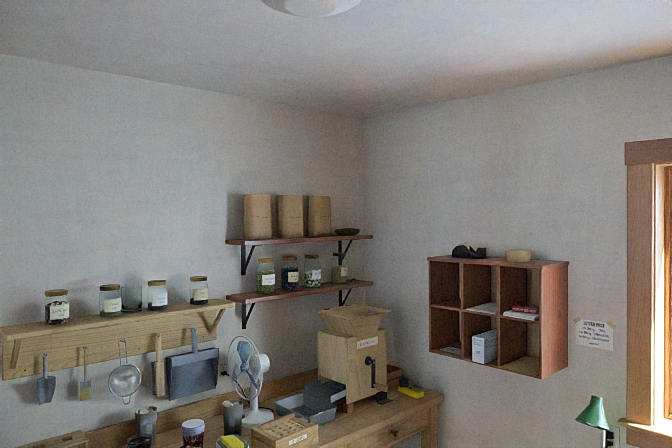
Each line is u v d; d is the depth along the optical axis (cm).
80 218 198.6
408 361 282.9
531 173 227.7
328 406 234.4
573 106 213.4
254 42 170.3
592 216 208.4
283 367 266.7
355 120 301.8
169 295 223.6
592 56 188.1
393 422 234.5
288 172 268.0
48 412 191.4
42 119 189.3
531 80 221.5
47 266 190.8
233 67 198.9
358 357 241.7
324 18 149.9
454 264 253.1
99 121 203.1
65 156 194.8
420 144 274.2
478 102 247.2
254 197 239.5
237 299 234.9
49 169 191.0
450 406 262.4
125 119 210.1
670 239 198.7
